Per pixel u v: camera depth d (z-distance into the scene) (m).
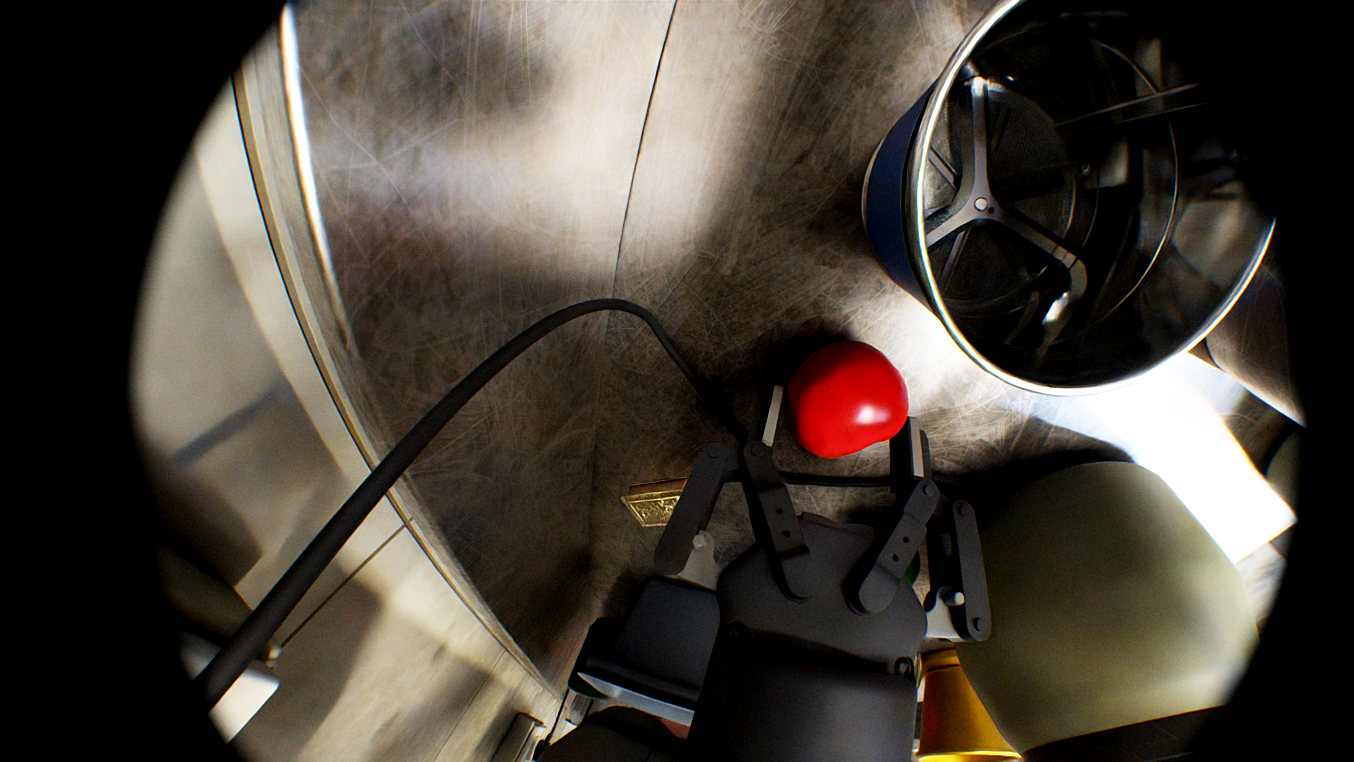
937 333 0.160
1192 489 0.145
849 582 0.111
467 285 0.095
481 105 0.067
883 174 0.094
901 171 0.073
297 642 0.080
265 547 0.067
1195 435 0.129
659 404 0.240
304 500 0.079
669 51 0.119
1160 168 0.055
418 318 0.082
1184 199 0.051
